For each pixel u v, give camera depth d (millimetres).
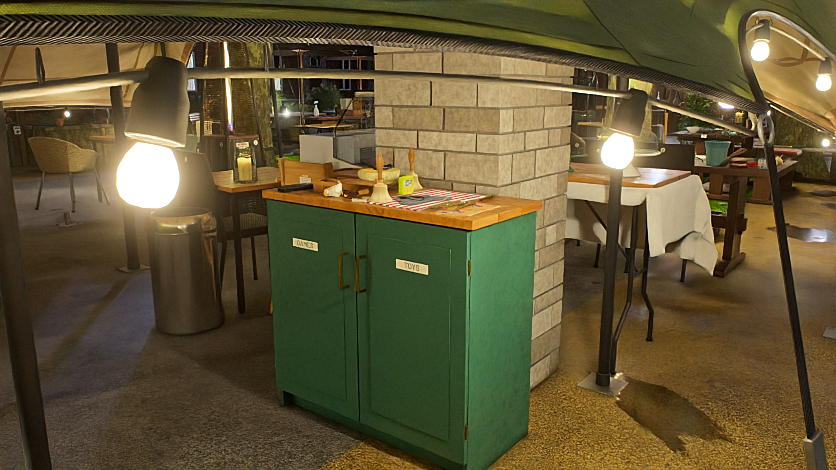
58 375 2970
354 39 582
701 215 3145
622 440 2422
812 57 4946
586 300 4006
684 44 1061
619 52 893
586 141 4605
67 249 5267
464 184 2459
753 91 1048
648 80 873
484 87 2331
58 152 6695
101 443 2404
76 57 7304
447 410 2108
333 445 2390
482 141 2375
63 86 417
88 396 2769
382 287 2191
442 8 722
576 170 3154
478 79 699
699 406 2679
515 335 2277
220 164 5750
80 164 6855
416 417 2199
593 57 807
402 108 2570
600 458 2305
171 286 3381
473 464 2160
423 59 2472
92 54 7416
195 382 2899
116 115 4431
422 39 636
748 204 7253
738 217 4618
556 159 2710
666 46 1002
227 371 3011
